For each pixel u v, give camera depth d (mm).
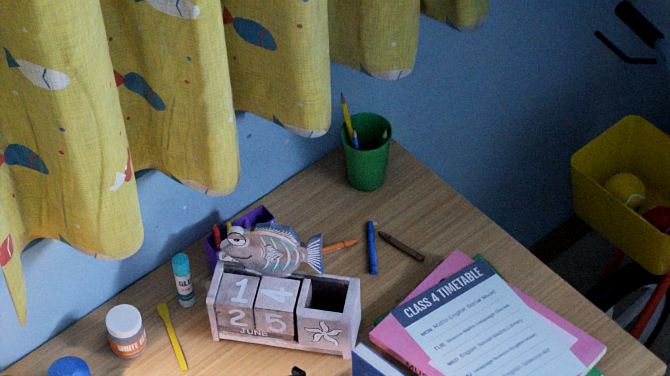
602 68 2458
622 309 2725
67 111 1471
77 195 1580
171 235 1940
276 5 1616
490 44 2172
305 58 1654
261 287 1814
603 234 2236
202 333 1887
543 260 2777
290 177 2042
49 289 1840
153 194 1858
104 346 1887
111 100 1498
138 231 1664
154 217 1890
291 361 1850
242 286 1820
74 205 1598
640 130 2244
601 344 1796
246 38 1690
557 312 1863
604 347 1793
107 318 1840
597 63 2435
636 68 2542
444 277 1876
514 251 1928
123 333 1826
